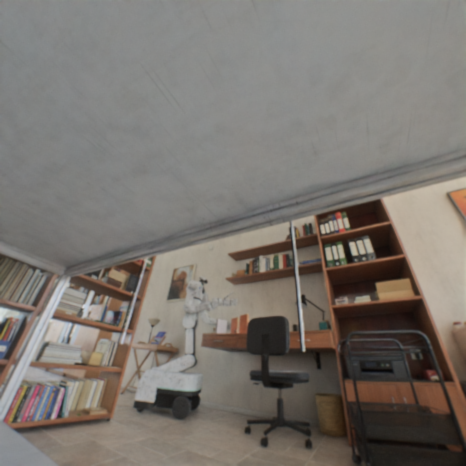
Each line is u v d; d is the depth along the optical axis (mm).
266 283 2881
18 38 263
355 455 1071
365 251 2027
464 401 1160
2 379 1077
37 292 1409
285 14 236
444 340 1672
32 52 277
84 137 397
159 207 576
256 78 300
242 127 369
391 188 422
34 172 482
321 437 1501
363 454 958
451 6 215
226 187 499
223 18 243
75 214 626
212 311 3086
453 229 2044
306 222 3057
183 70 295
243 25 248
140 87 317
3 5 234
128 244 770
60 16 244
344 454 1192
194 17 244
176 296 3562
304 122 352
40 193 548
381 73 279
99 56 281
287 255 2713
